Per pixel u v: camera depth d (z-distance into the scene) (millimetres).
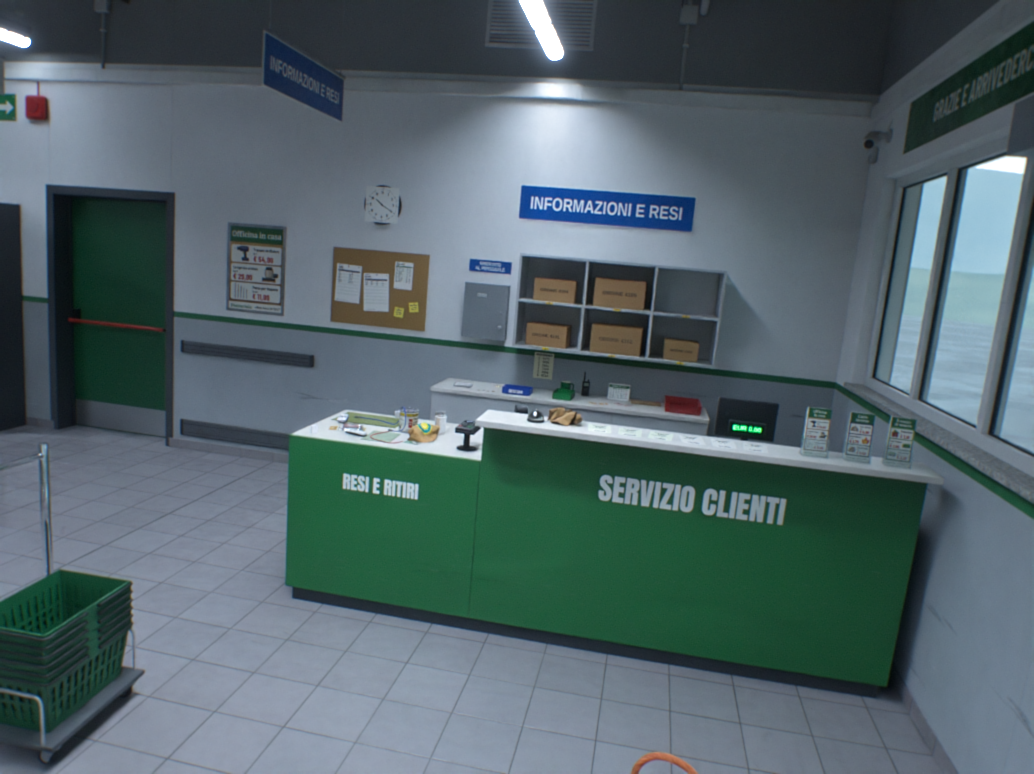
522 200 5491
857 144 5008
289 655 3329
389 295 5797
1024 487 2477
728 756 2880
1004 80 3030
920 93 4108
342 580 3767
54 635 2423
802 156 5087
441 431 3951
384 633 3602
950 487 3153
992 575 2691
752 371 5382
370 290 5819
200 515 4898
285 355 6029
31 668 2421
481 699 3128
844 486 3225
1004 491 2680
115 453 6067
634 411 5120
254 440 6207
